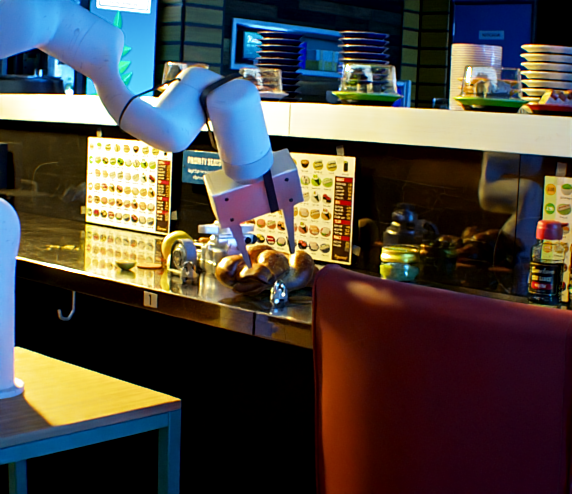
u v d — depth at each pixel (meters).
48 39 1.522
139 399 1.717
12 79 4.049
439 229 2.091
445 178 2.074
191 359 2.595
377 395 1.367
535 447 1.224
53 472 3.011
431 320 1.282
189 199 2.564
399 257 2.043
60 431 1.551
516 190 1.970
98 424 1.605
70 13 1.525
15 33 1.467
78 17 1.525
